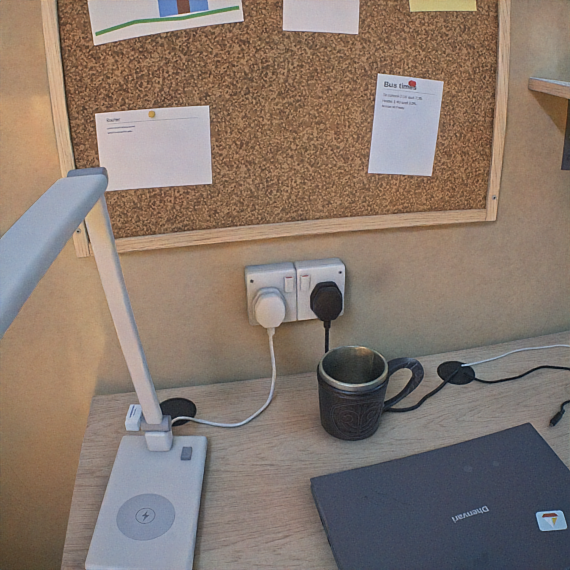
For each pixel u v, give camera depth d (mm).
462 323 857
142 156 631
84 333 747
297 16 580
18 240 303
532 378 770
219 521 561
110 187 642
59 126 589
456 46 625
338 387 630
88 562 481
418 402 733
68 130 594
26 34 541
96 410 744
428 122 670
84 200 362
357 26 596
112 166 630
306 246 742
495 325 874
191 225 686
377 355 681
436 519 518
